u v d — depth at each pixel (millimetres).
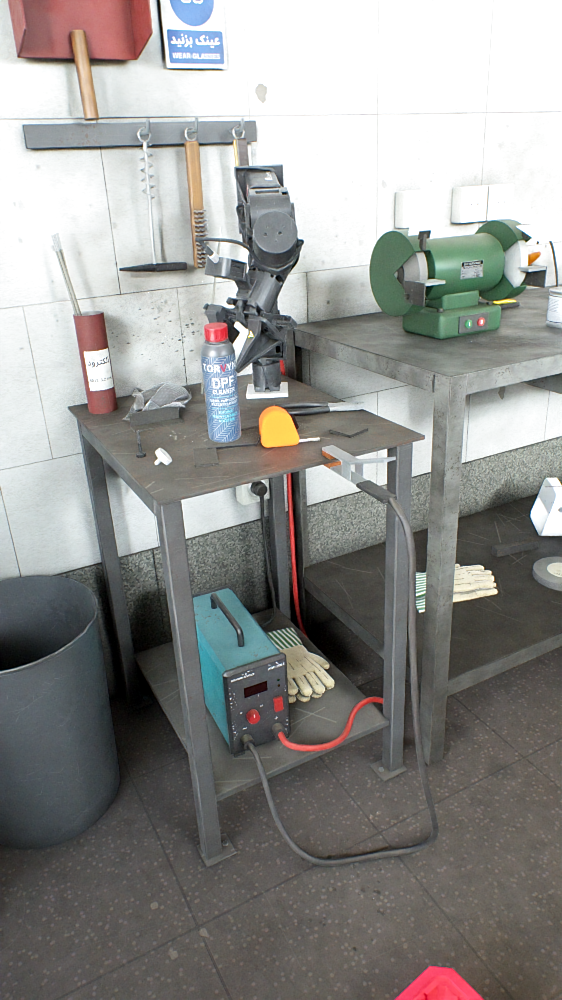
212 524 1825
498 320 1527
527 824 1444
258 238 976
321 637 2063
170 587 1138
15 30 1217
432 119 1716
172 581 1131
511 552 2008
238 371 1030
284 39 1488
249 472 1133
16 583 1548
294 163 1592
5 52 1269
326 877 1358
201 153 1490
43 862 1419
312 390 1547
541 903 1289
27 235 1389
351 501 2007
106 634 1782
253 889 1342
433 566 1401
